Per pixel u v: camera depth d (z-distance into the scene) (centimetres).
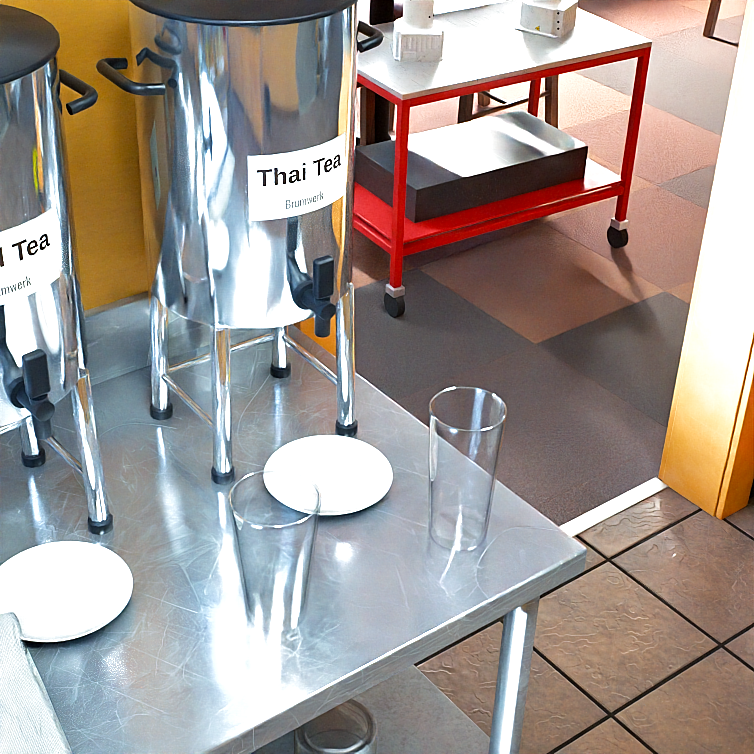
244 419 161.6
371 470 151.9
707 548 282.5
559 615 263.9
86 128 151.5
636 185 433.0
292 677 126.5
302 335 178.2
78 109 122.5
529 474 301.9
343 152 136.2
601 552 280.4
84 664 127.0
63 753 117.0
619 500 294.7
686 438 290.2
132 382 167.5
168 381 156.4
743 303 265.0
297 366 171.8
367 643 130.6
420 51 340.4
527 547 143.4
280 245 135.8
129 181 158.3
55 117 116.9
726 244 263.7
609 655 255.2
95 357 164.7
